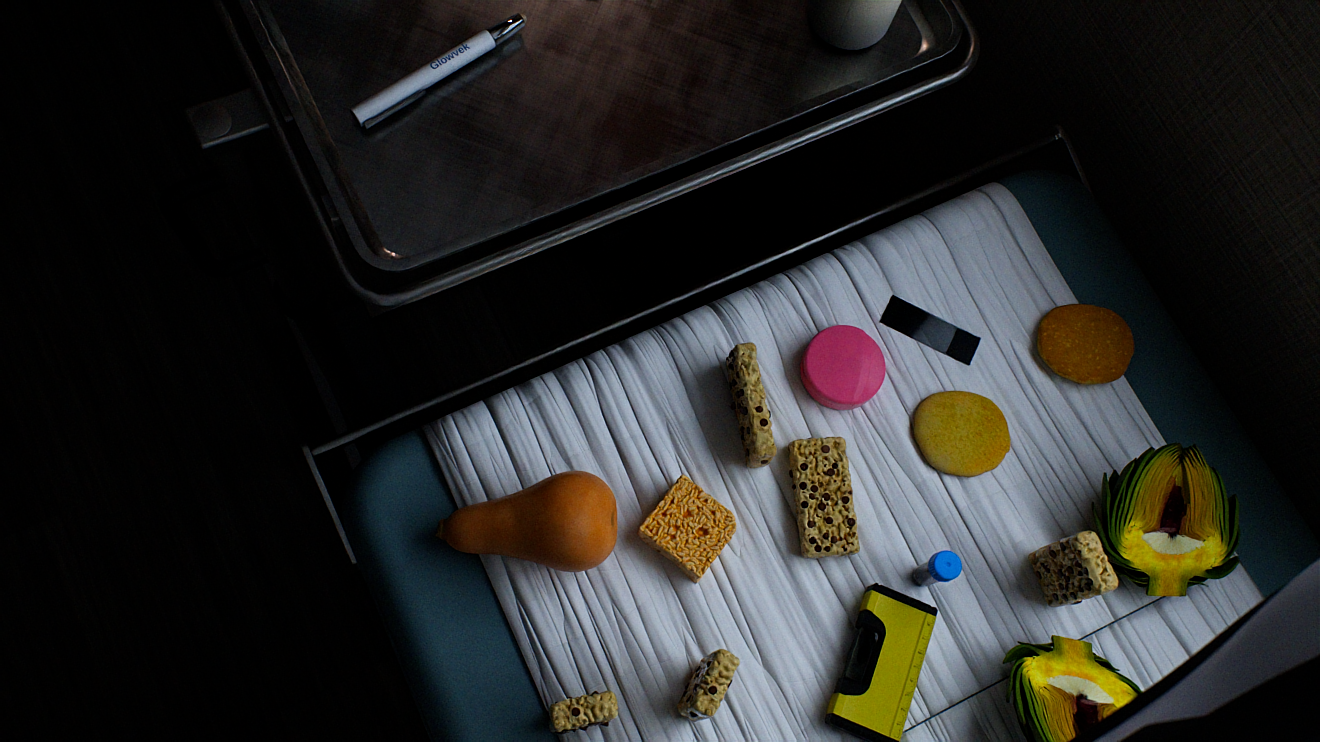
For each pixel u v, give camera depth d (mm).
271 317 1724
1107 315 958
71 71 1803
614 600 861
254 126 823
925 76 1306
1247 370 1033
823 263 964
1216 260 1012
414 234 798
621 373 911
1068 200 1003
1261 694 249
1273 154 914
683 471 895
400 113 823
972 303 961
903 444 920
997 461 916
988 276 970
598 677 844
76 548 1604
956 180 1024
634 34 861
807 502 878
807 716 852
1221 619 906
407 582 853
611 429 898
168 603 1595
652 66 855
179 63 1824
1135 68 1008
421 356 1731
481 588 856
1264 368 1014
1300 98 873
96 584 1594
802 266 967
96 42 1821
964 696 868
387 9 845
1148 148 1032
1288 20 857
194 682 1570
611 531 828
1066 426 938
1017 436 932
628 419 901
